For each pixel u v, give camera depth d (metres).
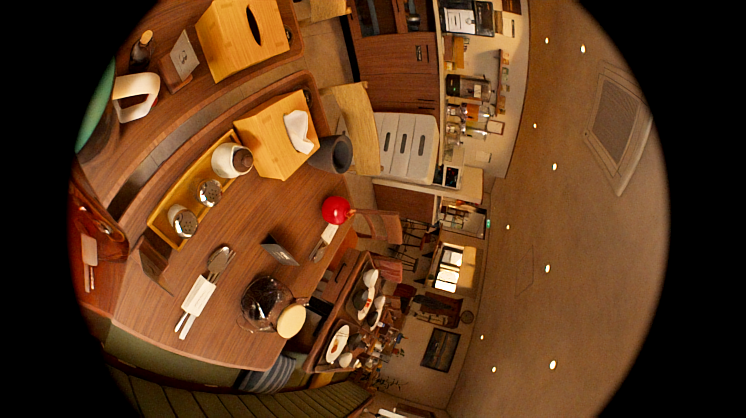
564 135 1.213
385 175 1.682
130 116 0.095
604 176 0.651
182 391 0.318
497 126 1.927
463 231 8.164
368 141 0.744
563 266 1.086
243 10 0.145
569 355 0.606
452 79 1.456
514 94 1.534
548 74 1.310
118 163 0.114
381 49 1.361
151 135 0.157
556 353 0.752
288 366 0.874
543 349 0.936
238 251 0.371
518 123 1.753
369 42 1.336
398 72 1.490
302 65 1.144
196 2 0.095
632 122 0.267
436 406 2.458
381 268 1.811
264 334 0.468
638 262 0.285
